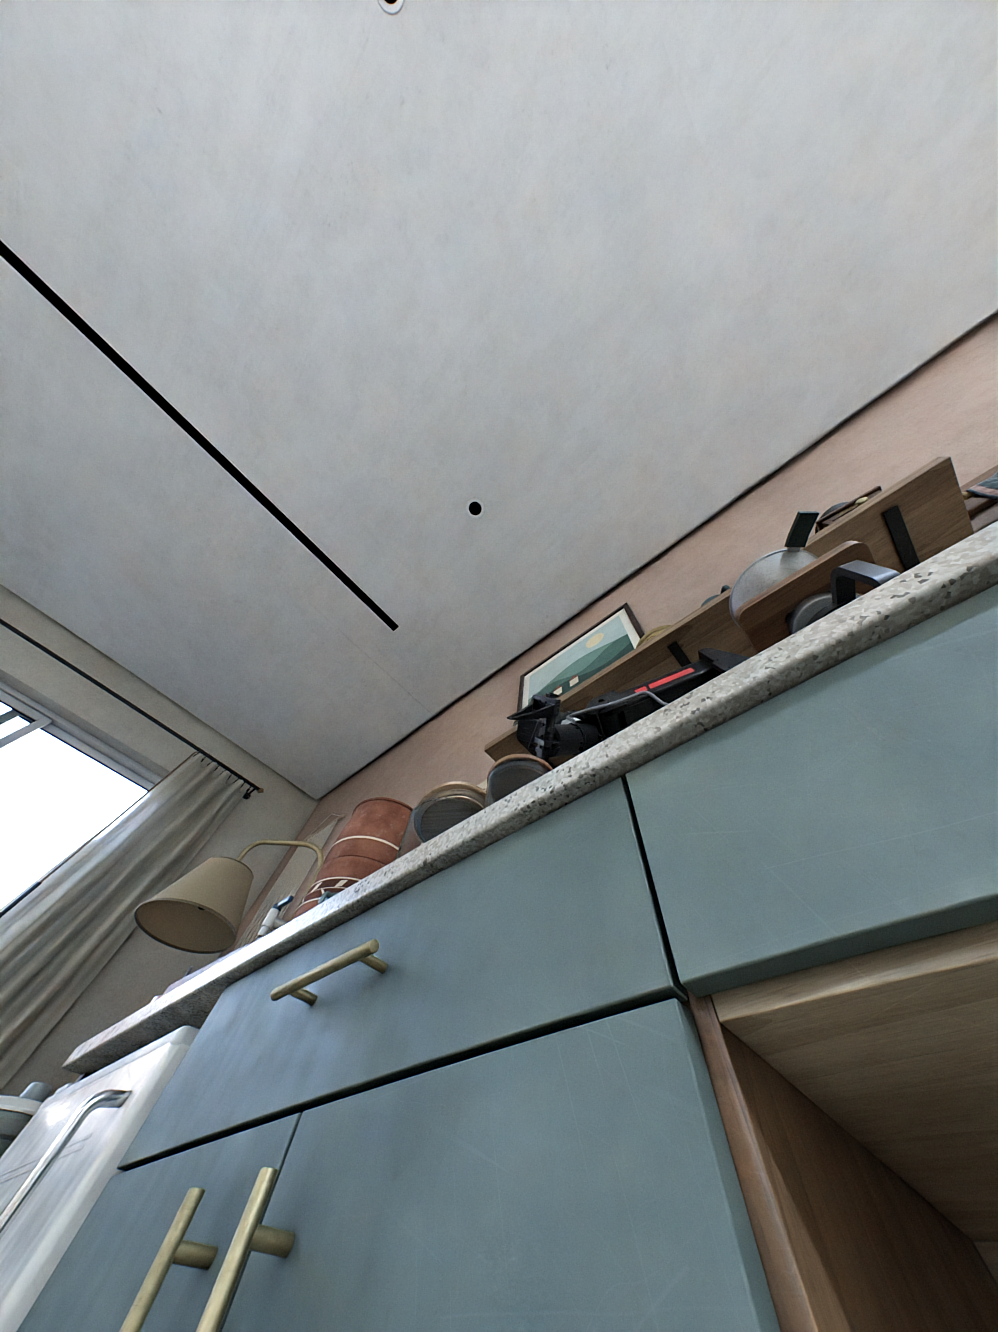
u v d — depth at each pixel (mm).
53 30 1219
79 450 1740
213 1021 499
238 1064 401
